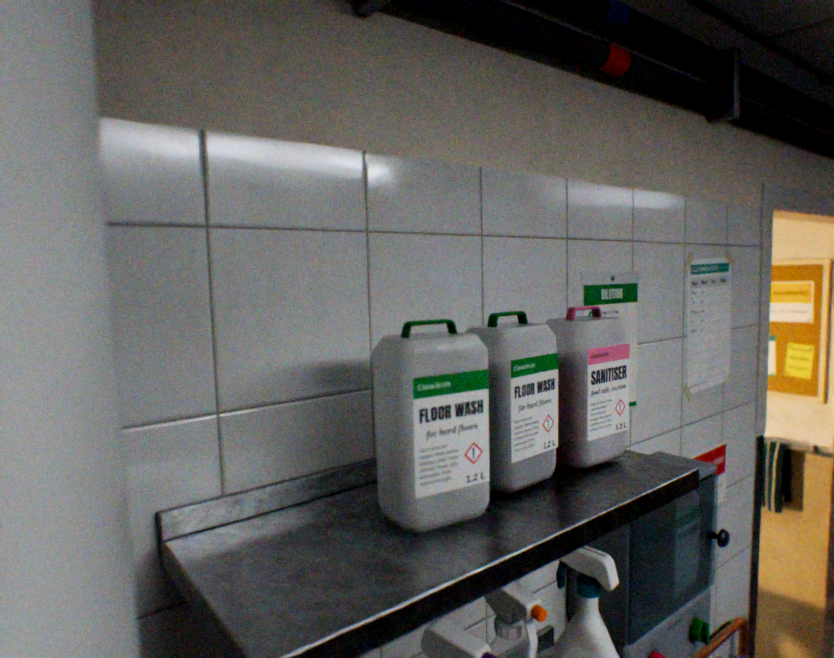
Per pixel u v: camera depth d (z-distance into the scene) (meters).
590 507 0.646
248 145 0.627
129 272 0.561
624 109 1.057
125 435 0.567
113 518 0.277
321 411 0.703
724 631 1.395
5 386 0.196
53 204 0.226
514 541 0.568
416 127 0.766
